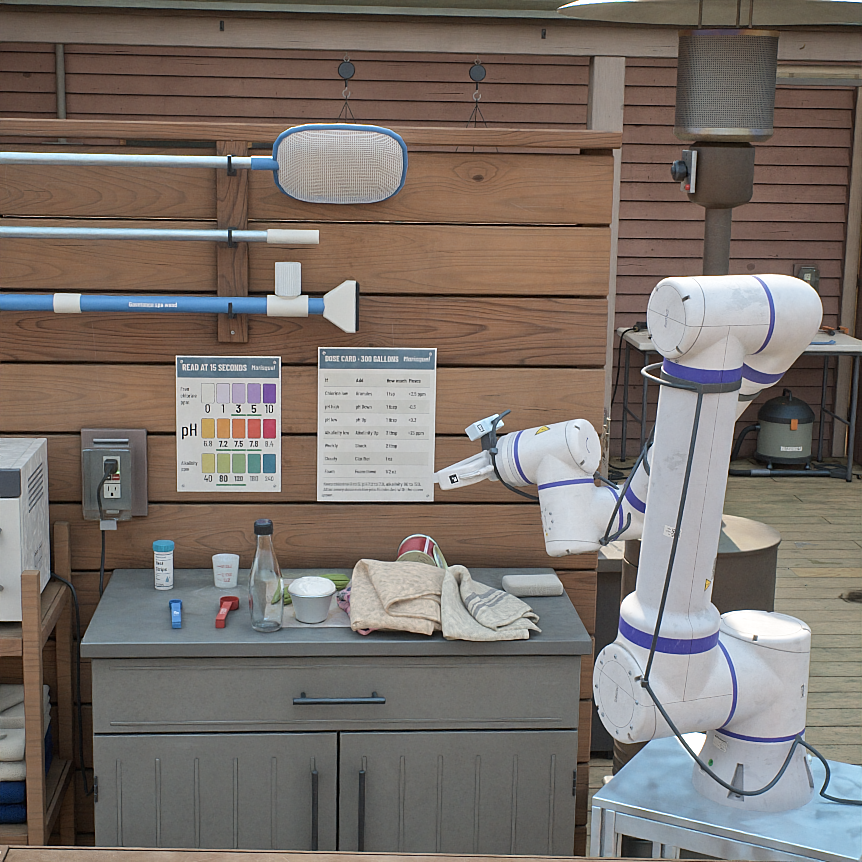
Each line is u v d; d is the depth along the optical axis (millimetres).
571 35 6821
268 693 2783
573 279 3145
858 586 6314
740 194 3694
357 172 2970
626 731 2439
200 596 3003
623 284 8574
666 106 8413
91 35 6678
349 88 8269
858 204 8549
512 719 2824
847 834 2438
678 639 2383
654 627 2388
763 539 3831
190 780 2803
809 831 2446
